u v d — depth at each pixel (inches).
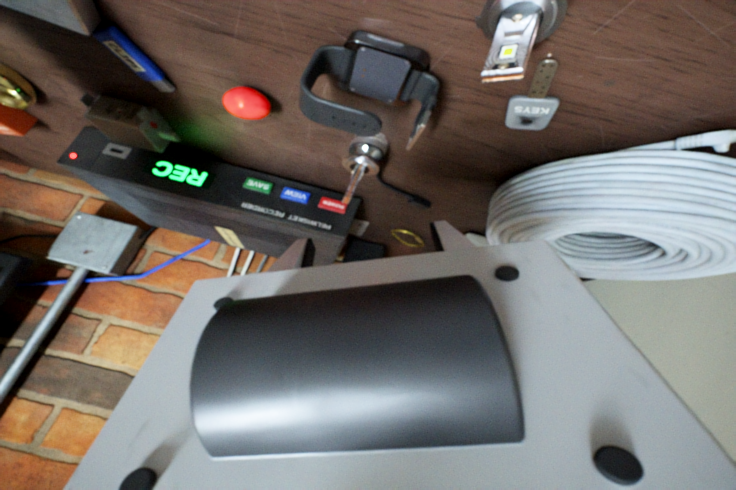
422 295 2.80
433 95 7.43
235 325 2.87
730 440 11.70
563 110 7.98
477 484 2.22
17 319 21.73
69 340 21.71
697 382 13.36
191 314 4.22
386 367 2.42
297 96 9.83
